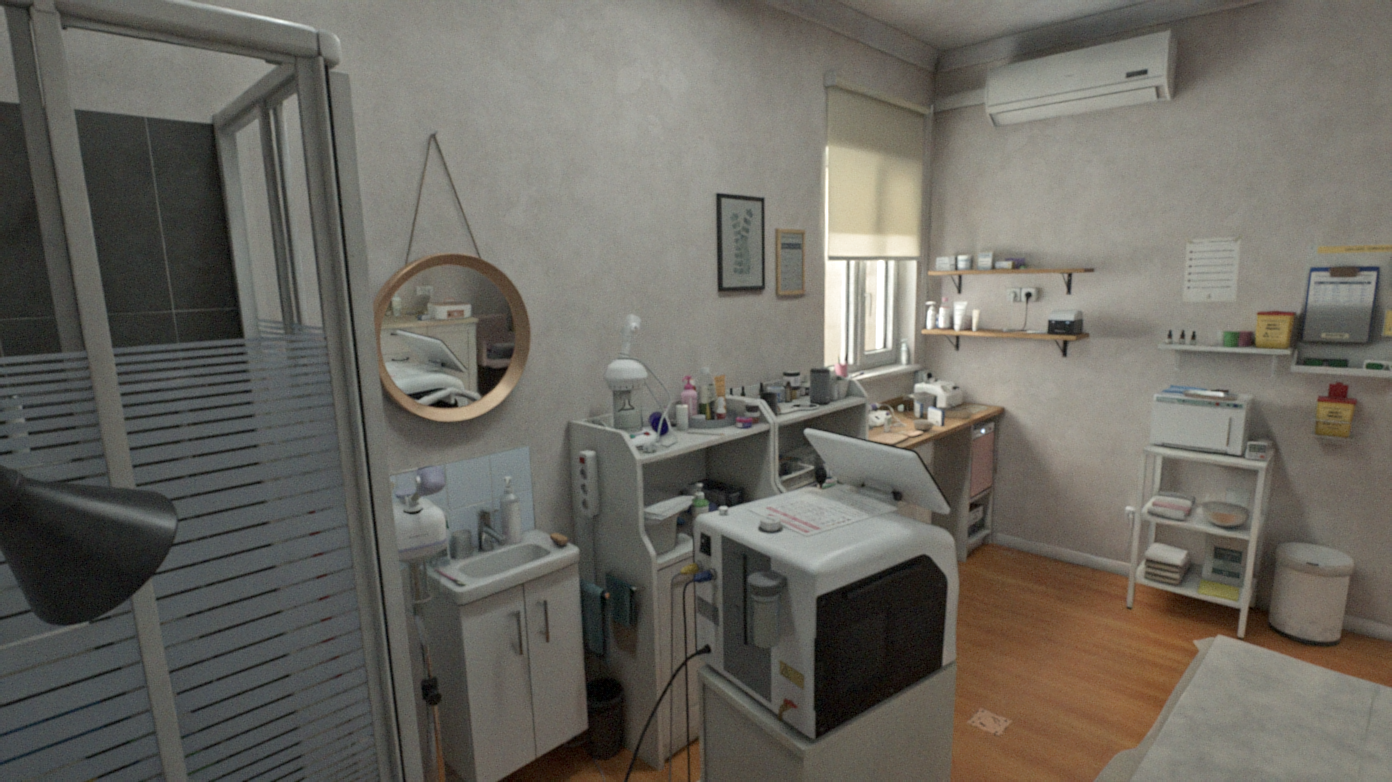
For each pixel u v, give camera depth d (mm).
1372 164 2819
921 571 1451
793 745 1343
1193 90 3203
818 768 1355
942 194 4113
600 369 2501
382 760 1285
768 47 2967
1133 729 2467
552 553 2142
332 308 1142
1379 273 2844
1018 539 4076
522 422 2291
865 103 3526
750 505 1612
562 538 2183
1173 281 3367
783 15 3015
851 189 3507
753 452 2729
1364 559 3009
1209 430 3088
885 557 1381
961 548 3927
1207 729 1356
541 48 2194
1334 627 2940
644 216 2572
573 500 2455
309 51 1062
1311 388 3058
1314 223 2973
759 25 2911
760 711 1439
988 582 3668
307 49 1059
